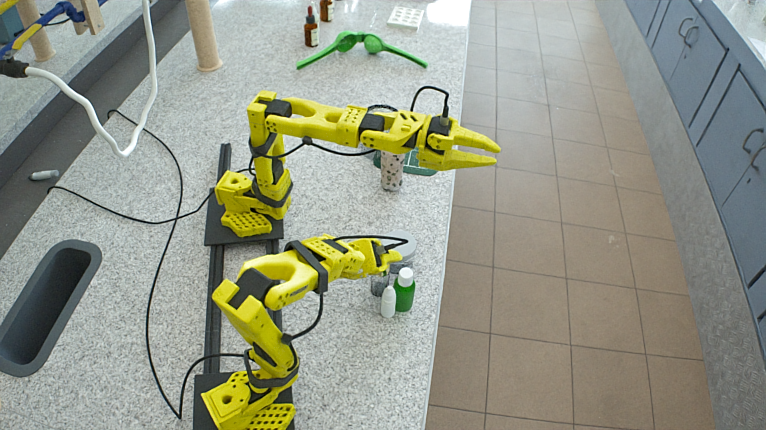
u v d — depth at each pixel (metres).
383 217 0.899
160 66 1.221
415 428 0.646
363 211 0.907
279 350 0.512
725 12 1.759
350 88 1.171
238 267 0.810
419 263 0.834
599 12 3.642
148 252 0.820
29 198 1.023
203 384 0.644
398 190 0.947
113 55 1.401
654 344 1.713
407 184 0.959
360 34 1.255
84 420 0.615
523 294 1.850
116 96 1.296
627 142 2.521
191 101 1.117
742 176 1.599
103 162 0.968
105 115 1.236
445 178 0.975
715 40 1.853
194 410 0.618
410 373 0.701
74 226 0.849
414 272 0.821
